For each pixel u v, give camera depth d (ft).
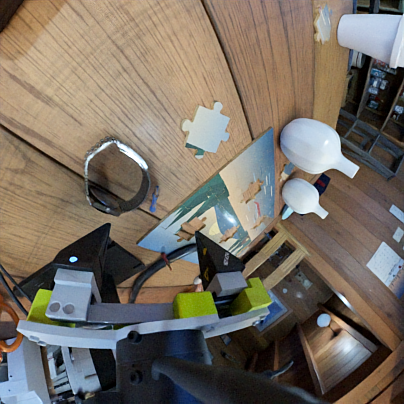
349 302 2.885
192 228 0.922
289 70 0.563
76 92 0.266
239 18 0.328
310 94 0.756
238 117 0.596
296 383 4.687
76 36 0.191
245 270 2.844
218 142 0.603
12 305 0.429
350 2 0.392
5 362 2.542
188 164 0.612
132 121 0.394
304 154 0.689
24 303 0.475
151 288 1.153
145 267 0.845
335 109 1.077
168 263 0.828
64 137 0.308
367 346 3.189
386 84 3.084
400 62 0.355
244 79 0.493
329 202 4.228
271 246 2.836
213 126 0.541
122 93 0.332
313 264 3.739
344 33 0.484
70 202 0.416
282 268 2.652
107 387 0.276
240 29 0.356
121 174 0.474
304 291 12.264
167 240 0.825
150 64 0.321
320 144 0.622
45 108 0.242
